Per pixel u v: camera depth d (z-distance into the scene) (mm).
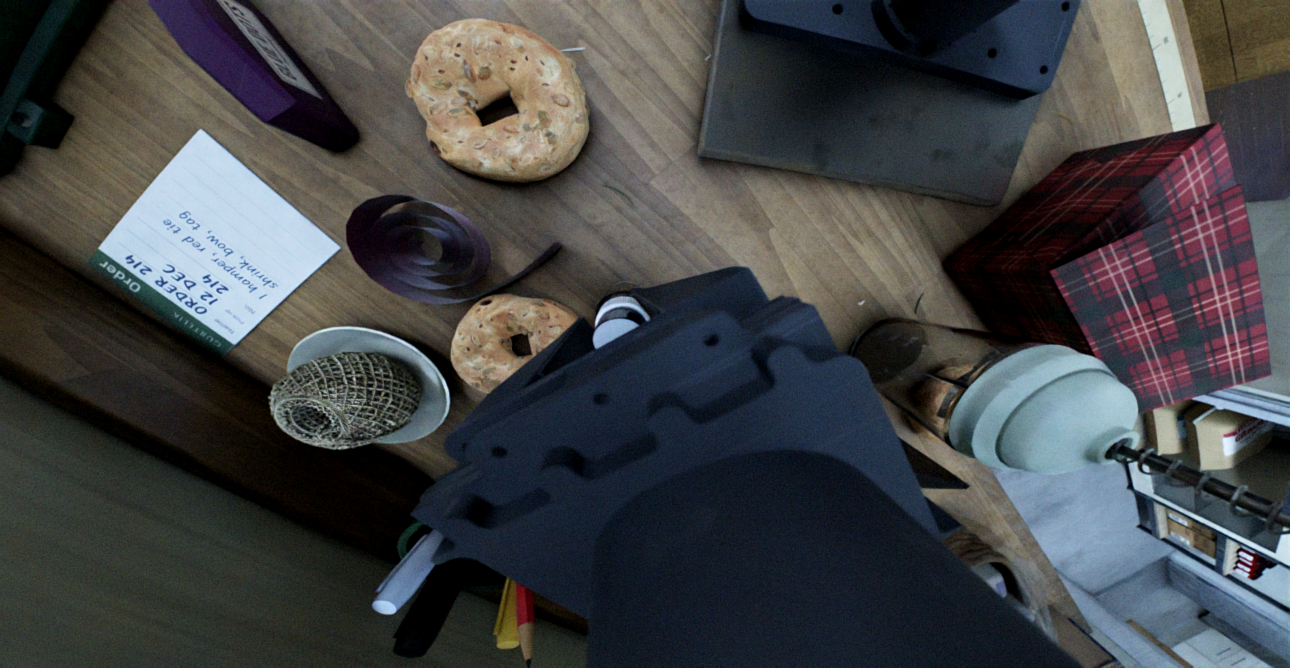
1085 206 172
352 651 165
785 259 222
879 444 54
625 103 178
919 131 182
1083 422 121
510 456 50
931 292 242
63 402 145
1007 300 212
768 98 170
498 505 53
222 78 121
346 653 163
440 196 187
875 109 176
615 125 182
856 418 51
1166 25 179
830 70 166
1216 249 140
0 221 163
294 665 146
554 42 163
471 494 52
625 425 51
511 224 198
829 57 164
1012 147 190
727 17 153
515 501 53
